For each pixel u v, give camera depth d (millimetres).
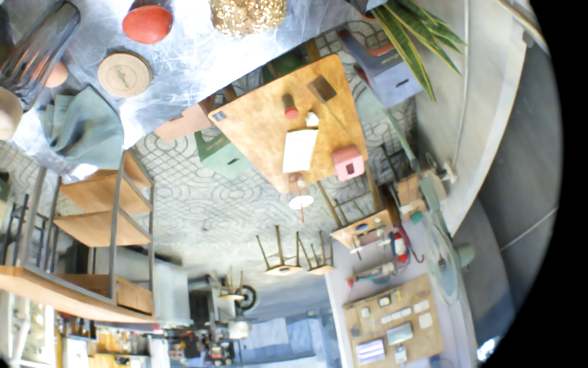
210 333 3767
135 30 332
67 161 534
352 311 2985
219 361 3519
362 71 1423
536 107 1105
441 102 1179
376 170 2303
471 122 897
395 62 1018
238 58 450
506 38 443
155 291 2763
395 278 2922
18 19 305
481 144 860
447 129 1236
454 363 1860
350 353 2695
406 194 1845
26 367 1698
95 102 465
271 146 1032
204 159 1410
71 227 1437
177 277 3176
